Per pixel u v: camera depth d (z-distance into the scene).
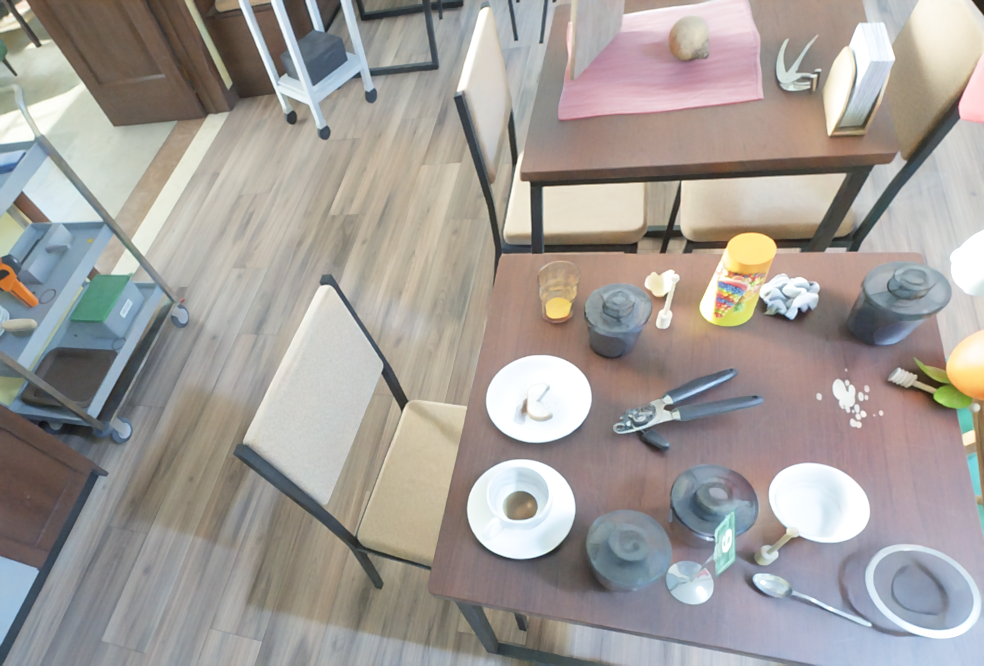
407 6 3.151
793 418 0.786
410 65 2.842
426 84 2.781
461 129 2.534
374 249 2.288
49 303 1.801
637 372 0.881
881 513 0.702
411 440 1.266
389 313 2.097
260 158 2.826
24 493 1.736
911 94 1.122
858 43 0.953
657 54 1.249
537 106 1.265
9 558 1.704
